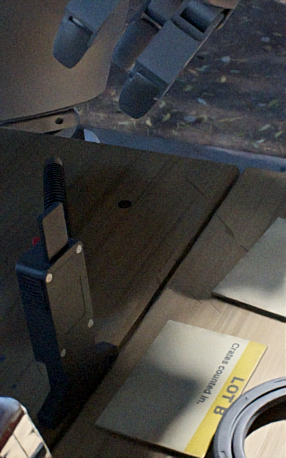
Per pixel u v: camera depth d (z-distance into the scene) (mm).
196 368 420
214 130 2403
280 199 540
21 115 704
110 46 697
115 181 572
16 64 672
